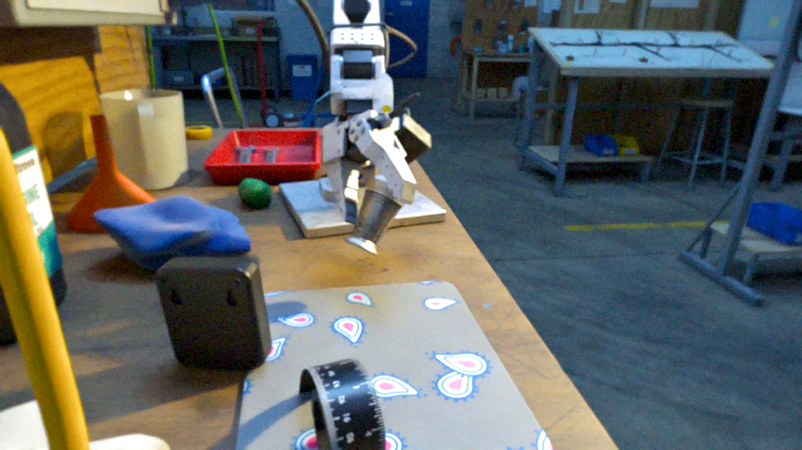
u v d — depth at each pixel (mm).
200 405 332
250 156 941
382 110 471
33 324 146
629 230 2928
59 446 157
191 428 313
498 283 499
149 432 310
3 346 388
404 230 623
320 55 7899
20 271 142
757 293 2249
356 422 264
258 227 623
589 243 2738
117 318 427
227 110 6632
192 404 333
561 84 4177
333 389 273
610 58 3405
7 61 622
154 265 505
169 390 345
